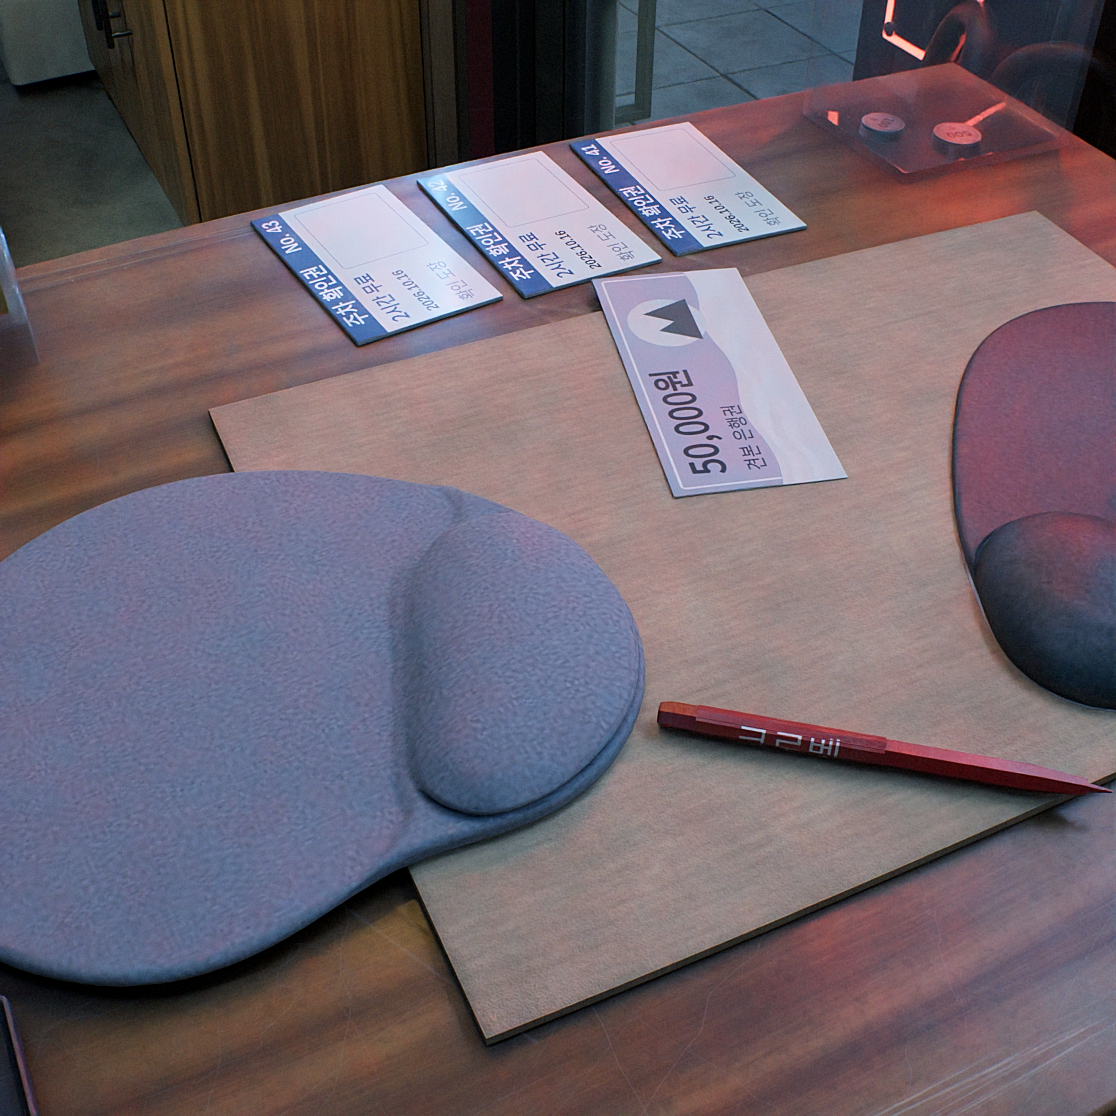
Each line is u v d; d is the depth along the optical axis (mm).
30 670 432
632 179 696
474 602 440
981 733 426
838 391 558
